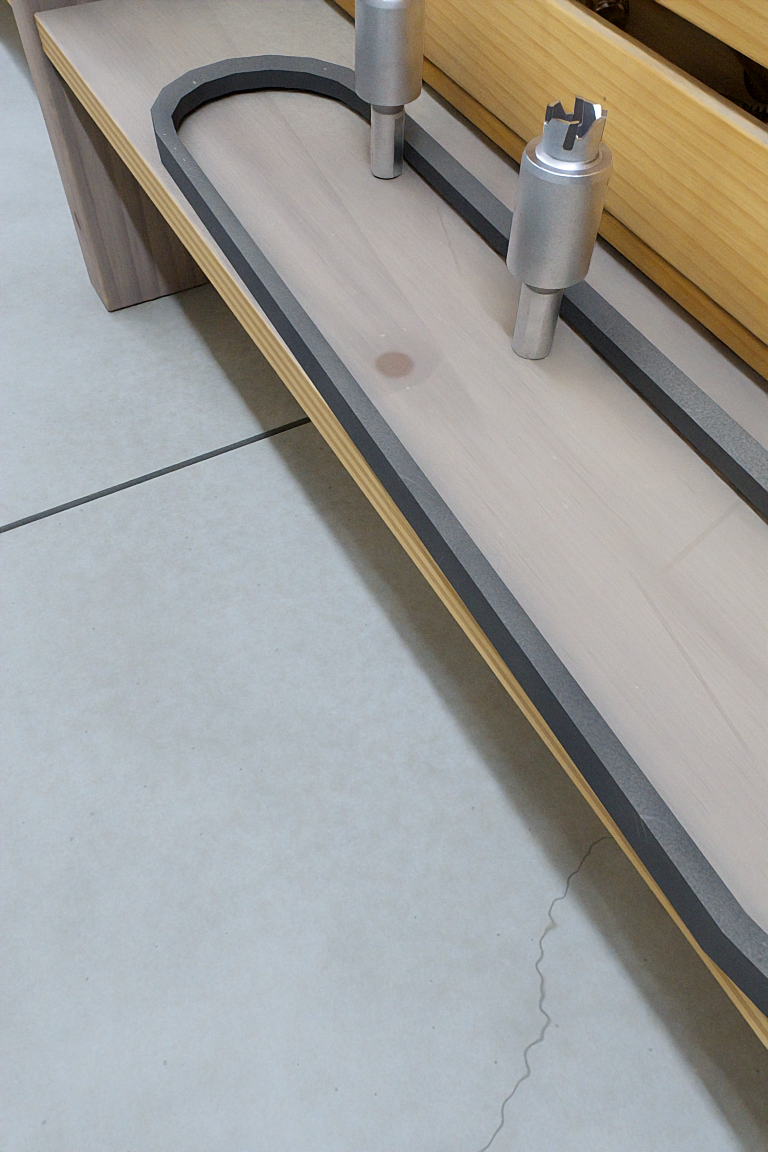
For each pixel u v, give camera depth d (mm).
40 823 377
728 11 239
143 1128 312
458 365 289
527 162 240
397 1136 312
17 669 423
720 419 257
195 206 337
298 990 339
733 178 257
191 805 383
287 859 370
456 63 363
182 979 341
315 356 271
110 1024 331
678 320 305
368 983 341
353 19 449
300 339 277
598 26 288
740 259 266
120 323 582
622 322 283
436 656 431
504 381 284
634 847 191
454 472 260
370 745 402
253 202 345
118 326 580
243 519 482
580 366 289
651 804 186
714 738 209
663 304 310
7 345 566
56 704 412
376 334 297
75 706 411
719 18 243
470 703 416
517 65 328
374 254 325
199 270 597
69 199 546
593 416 275
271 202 345
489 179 358
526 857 372
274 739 403
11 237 639
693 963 348
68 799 384
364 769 395
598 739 194
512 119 343
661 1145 312
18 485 494
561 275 259
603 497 255
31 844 372
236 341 573
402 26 307
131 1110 315
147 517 481
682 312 308
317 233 333
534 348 287
